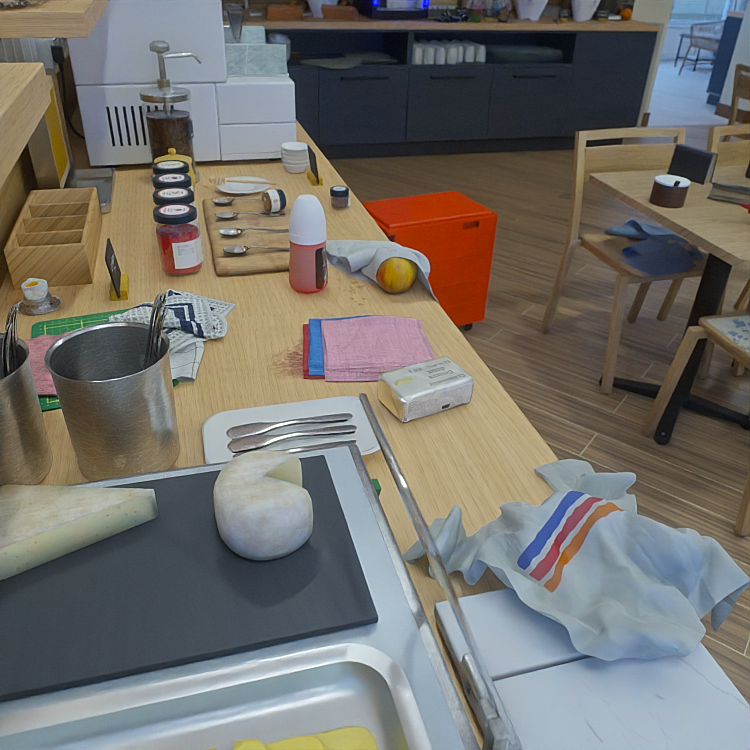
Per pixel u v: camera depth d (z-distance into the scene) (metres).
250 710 0.435
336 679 0.450
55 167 1.332
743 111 6.579
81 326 1.000
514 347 2.799
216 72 1.594
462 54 4.982
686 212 1.995
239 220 1.340
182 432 0.801
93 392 0.645
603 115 5.402
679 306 3.171
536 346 2.812
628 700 0.510
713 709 0.505
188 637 0.472
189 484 0.602
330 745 0.414
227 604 0.496
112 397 0.652
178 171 1.326
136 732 0.419
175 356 0.932
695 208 2.029
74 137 1.908
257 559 0.525
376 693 0.442
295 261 1.091
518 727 0.489
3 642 0.463
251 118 1.669
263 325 1.025
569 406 2.454
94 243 1.207
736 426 2.383
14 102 0.446
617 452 2.240
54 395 0.846
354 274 1.187
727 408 2.402
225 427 0.792
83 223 1.214
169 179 1.266
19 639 0.466
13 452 0.674
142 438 0.692
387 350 0.949
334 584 0.514
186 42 1.544
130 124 1.603
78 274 1.113
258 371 0.918
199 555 0.534
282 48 1.677
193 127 1.644
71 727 0.409
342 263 1.190
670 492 2.083
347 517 0.587
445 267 2.619
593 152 2.499
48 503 0.534
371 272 1.134
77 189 1.319
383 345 0.960
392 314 1.069
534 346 2.812
